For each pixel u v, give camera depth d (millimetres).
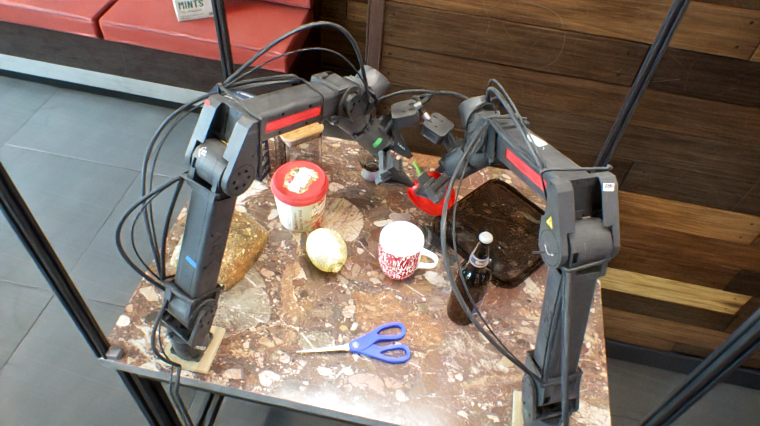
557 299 753
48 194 2277
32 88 2693
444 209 803
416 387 991
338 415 969
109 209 2249
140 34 2313
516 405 972
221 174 782
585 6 1115
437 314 1090
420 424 950
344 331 1053
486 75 1271
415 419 954
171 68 2435
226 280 1057
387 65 1304
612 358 1969
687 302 1694
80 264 2073
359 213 1243
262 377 984
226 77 1298
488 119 892
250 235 1101
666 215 1459
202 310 915
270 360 1005
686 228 1478
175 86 2505
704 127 1258
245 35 2307
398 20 1211
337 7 2575
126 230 2186
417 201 1154
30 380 1783
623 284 1692
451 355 1036
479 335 1067
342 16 2603
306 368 1000
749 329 608
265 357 1009
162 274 896
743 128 1241
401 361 1014
